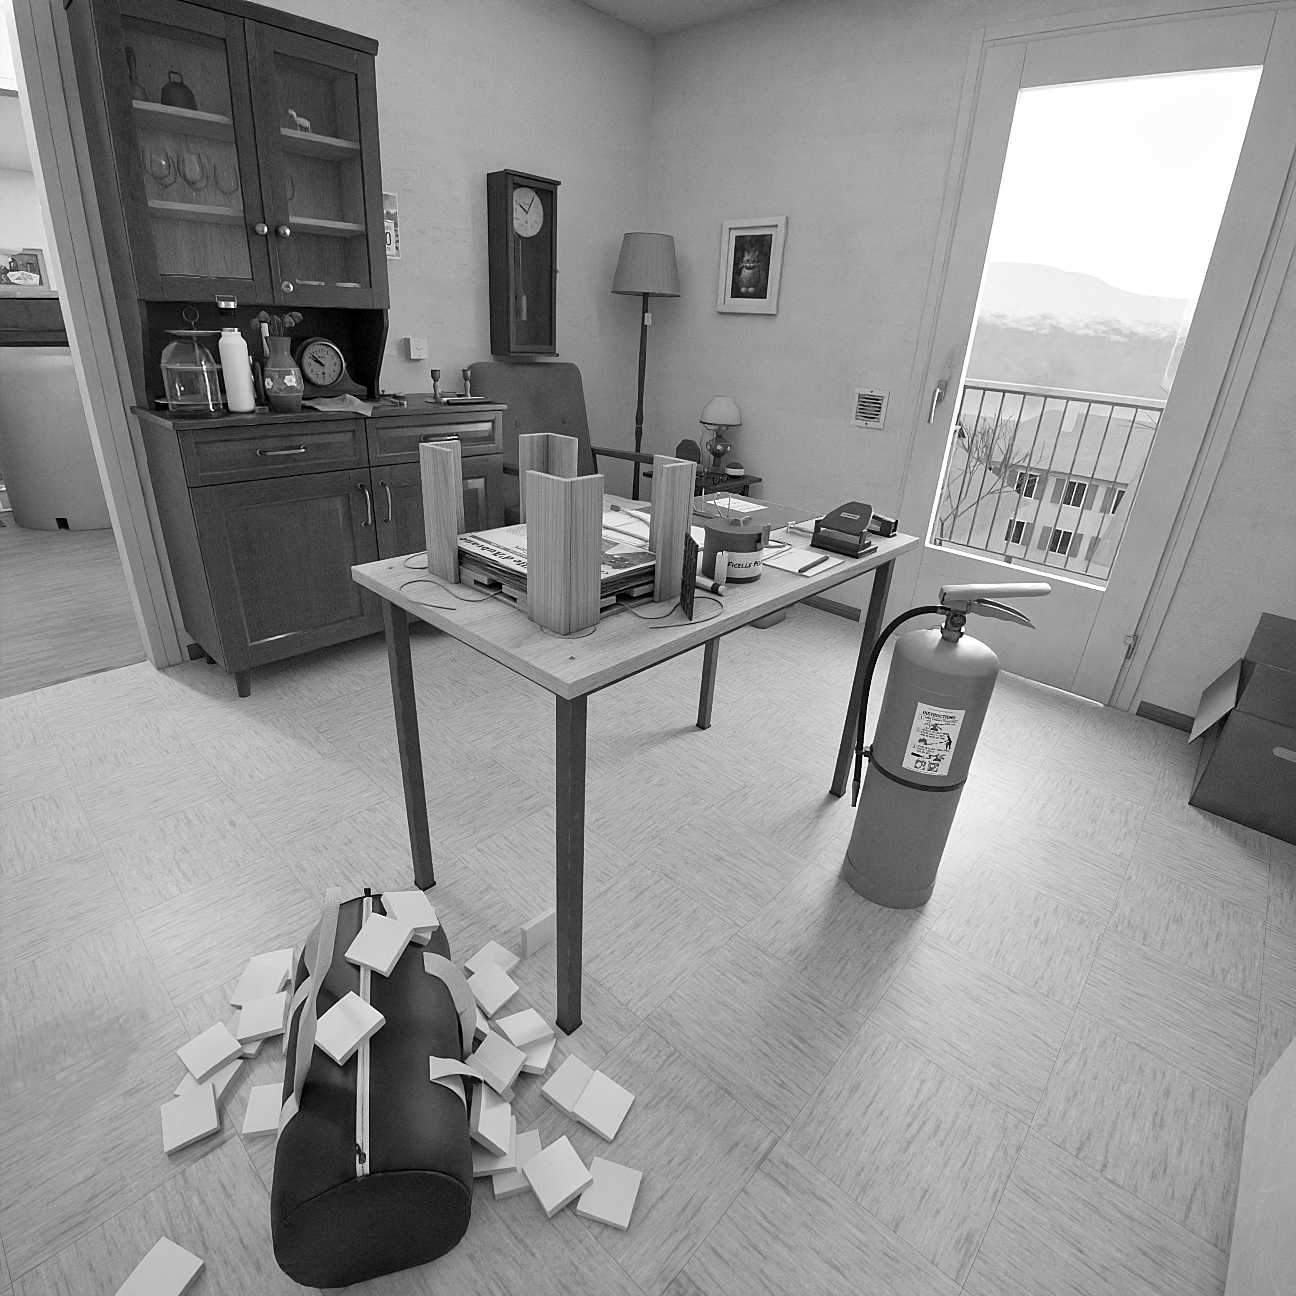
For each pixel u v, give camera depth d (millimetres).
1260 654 2080
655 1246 906
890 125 2424
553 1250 894
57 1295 789
